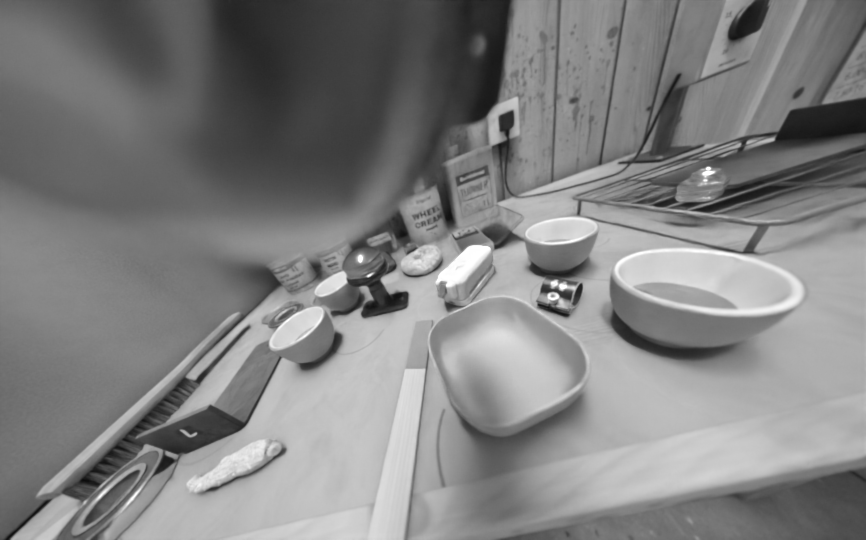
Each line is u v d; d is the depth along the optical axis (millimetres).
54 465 220
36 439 216
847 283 140
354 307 345
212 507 154
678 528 505
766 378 114
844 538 434
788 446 94
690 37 343
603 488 102
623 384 134
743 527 480
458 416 150
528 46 444
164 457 192
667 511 529
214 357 362
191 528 147
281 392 233
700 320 110
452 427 146
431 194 426
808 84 411
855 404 98
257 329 402
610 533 530
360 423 171
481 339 193
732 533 478
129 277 321
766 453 94
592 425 122
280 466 163
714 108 475
